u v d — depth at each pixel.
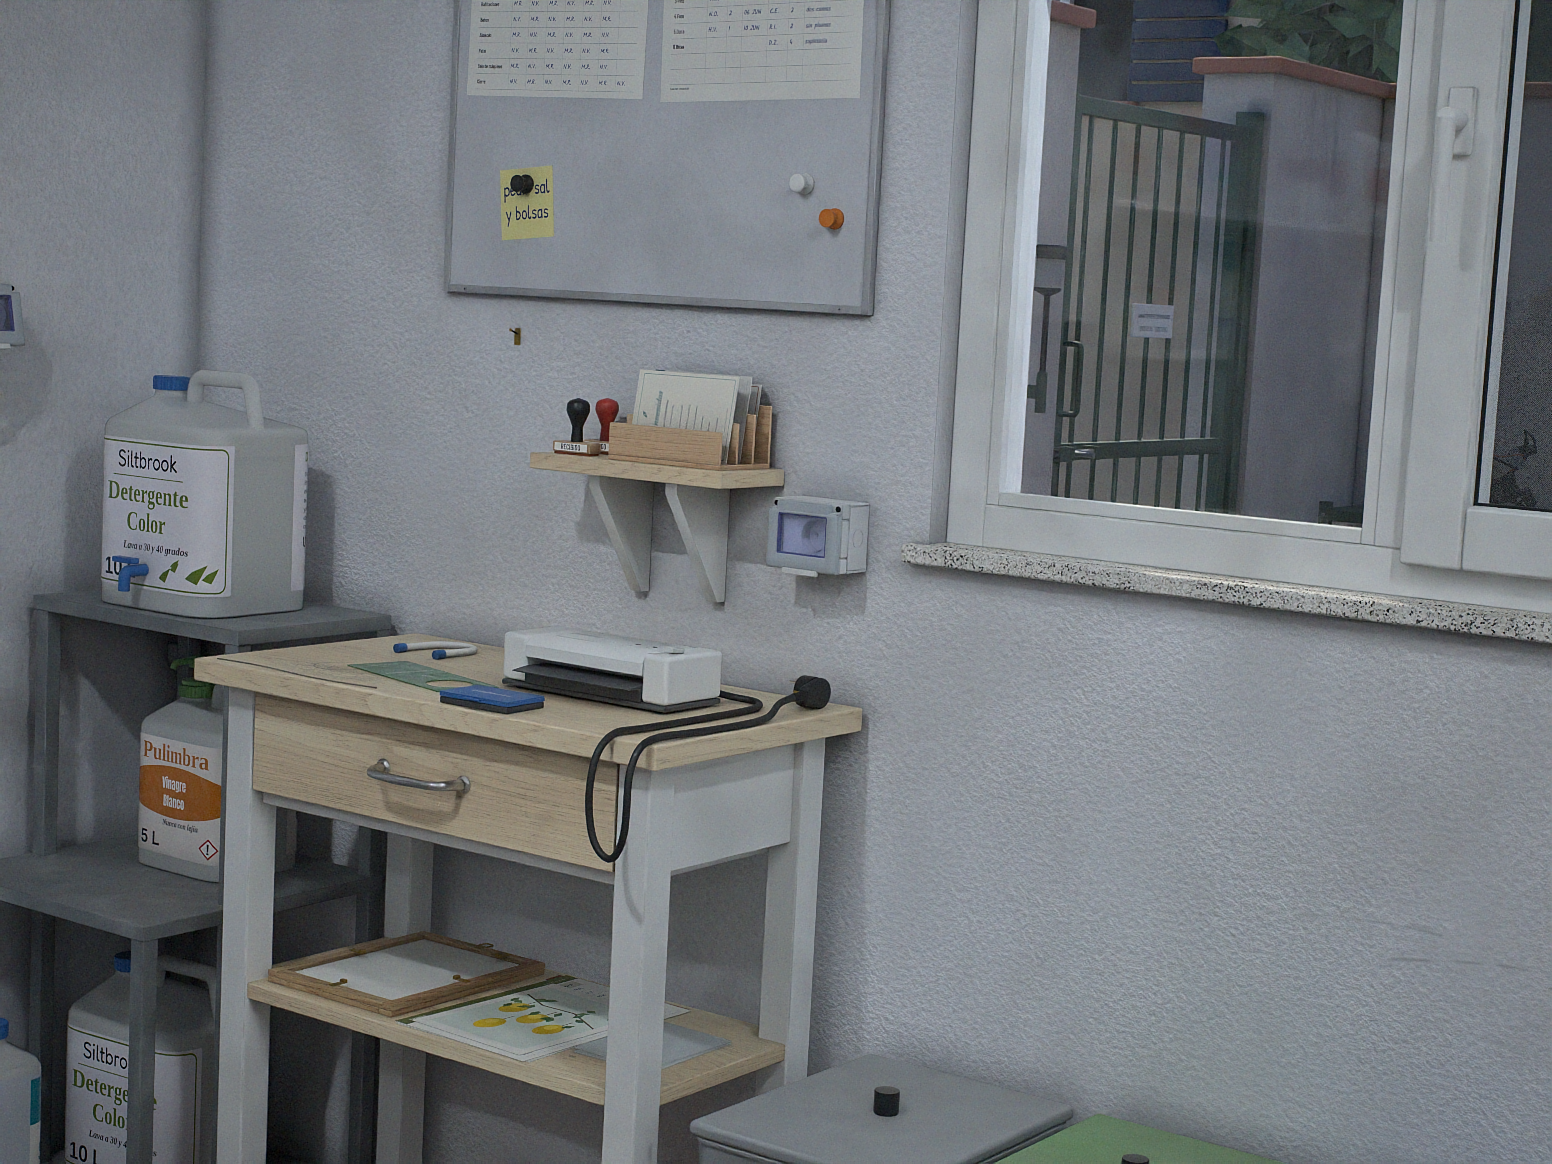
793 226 2.966
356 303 3.420
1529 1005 2.500
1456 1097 2.551
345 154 3.415
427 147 3.324
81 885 3.285
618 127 3.116
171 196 3.549
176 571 3.261
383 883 3.457
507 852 2.838
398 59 3.345
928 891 2.921
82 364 3.456
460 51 3.266
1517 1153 2.517
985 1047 2.887
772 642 3.034
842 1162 2.568
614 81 3.115
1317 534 2.646
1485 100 2.486
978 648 2.859
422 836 2.917
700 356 3.073
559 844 2.764
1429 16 2.535
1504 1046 2.518
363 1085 3.446
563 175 3.174
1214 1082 2.714
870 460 2.932
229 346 3.577
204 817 3.327
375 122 3.378
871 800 2.961
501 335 3.265
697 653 2.863
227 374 3.314
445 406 3.333
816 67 2.932
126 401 3.524
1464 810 2.528
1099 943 2.789
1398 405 2.580
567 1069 2.814
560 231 3.183
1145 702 2.736
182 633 3.230
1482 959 2.526
